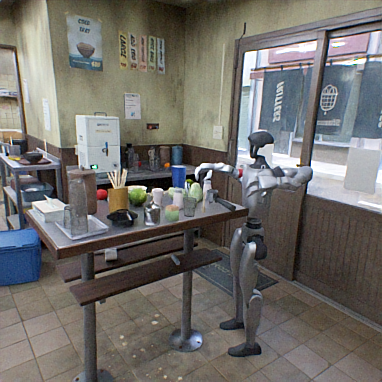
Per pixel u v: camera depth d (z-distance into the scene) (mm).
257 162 1845
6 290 2640
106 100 3251
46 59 3055
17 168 2974
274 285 2820
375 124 2332
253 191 1626
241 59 3012
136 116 3465
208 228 3694
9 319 2303
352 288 2495
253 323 1966
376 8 2082
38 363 1935
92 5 3001
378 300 2361
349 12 2205
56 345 2068
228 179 3346
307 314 2450
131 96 3387
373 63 2310
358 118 2421
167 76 3578
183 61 3652
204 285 2767
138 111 3466
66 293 2607
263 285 2797
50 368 1900
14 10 3732
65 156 3145
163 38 3456
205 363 1956
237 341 2139
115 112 3330
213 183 3519
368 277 2392
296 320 2376
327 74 2566
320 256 2672
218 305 2503
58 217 1508
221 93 3230
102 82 3191
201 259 1843
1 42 3864
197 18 3400
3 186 3702
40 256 3070
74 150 3162
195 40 3467
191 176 3831
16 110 6724
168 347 2065
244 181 1885
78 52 3011
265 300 2594
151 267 1734
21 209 3075
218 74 3248
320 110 2641
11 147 3357
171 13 3449
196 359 1980
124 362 1944
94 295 1475
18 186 3017
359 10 2156
